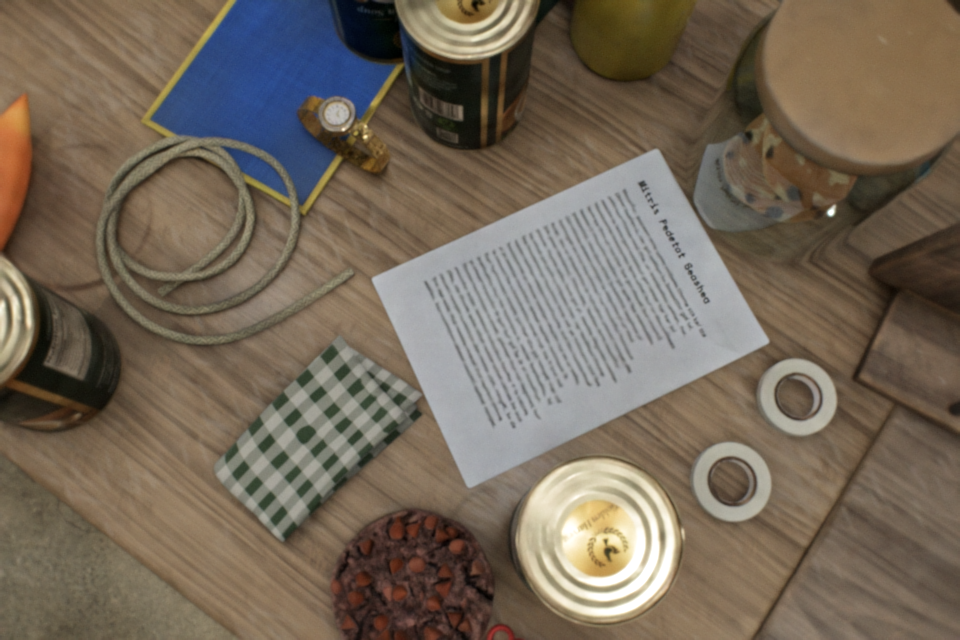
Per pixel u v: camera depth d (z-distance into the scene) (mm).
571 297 598
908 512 568
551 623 551
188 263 603
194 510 566
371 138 624
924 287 568
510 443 576
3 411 494
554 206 613
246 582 556
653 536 444
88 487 569
